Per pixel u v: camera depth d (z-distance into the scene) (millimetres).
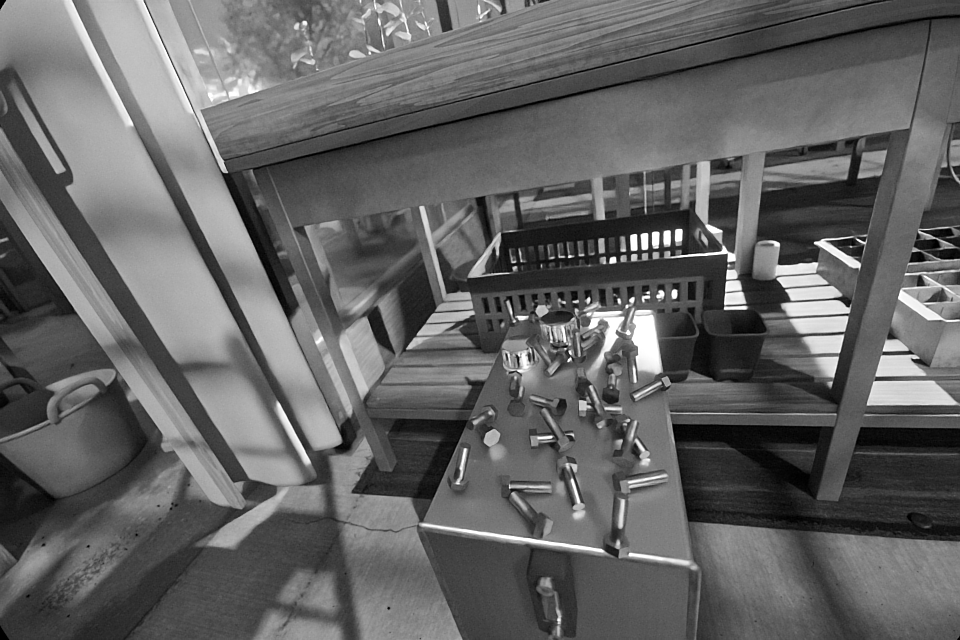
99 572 1021
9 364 1615
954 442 869
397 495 1057
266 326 892
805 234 2022
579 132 613
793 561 732
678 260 877
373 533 968
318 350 1154
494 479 365
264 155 730
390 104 632
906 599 645
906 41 475
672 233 1218
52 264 678
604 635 340
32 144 652
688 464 962
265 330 895
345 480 1145
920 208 548
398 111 634
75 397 1513
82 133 613
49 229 618
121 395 1431
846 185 2577
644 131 590
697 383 844
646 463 347
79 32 563
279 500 1124
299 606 841
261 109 690
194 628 843
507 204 4206
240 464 972
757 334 754
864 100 512
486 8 3596
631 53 524
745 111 548
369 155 714
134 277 743
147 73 677
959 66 471
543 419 393
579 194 3945
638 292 934
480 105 600
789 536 771
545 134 626
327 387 1181
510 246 1370
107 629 876
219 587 918
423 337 1315
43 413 1454
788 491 851
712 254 853
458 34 563
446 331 1299
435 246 2082
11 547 1158
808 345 879
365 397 1041
